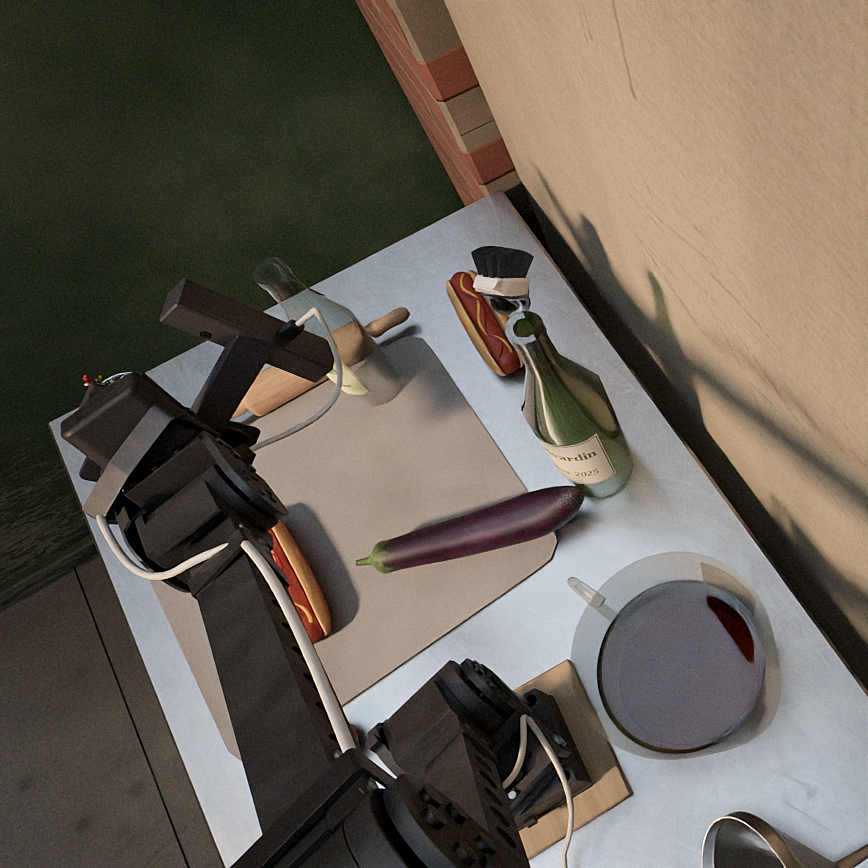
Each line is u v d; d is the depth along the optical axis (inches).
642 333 39.85
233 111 47.32
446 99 39.22
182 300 26.72
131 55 42.28
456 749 23.12
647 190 25.15
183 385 39.06
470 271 40.64
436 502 36.67
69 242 47.16
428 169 58.15
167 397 25.27
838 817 31.82
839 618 37.61
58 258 47.44
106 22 40.63
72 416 23.62
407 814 12.10
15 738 61.39
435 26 36.27
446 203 61.28
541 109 31.34
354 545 35.81
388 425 38.18
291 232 55.27
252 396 37.20
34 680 63.10
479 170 43.44
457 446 37.80
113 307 51.59
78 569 66.68
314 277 59.02
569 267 48.36
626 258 33.31
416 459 37.51
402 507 36.55
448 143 45.68
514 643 34.35
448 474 37.23
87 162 44.69
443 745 23.63
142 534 22.29
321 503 36.58
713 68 16.27
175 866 58.09
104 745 61.28
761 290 21.30
